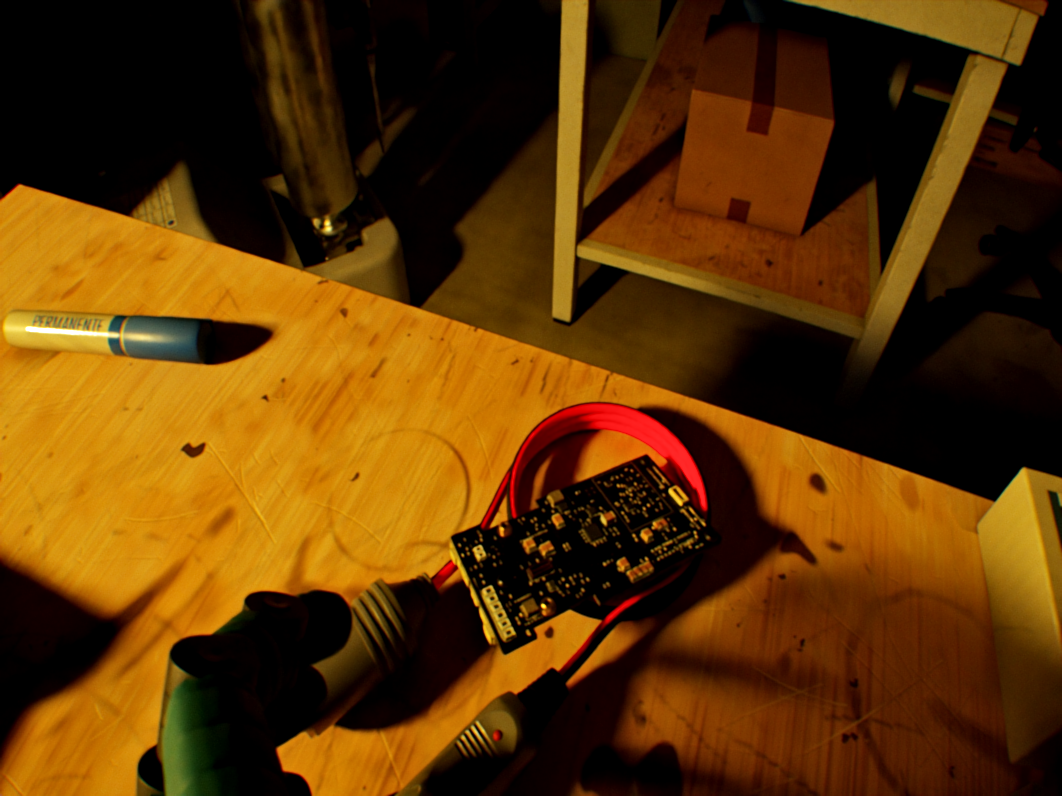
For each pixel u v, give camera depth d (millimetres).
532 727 179
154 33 2572
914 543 232
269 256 1278
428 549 232
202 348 278
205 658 96
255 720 87
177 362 284
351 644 185
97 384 281
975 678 201
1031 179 1901
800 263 1300
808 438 262
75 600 217
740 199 1347
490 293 1550
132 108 2185
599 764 189
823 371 1397
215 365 287
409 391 278
